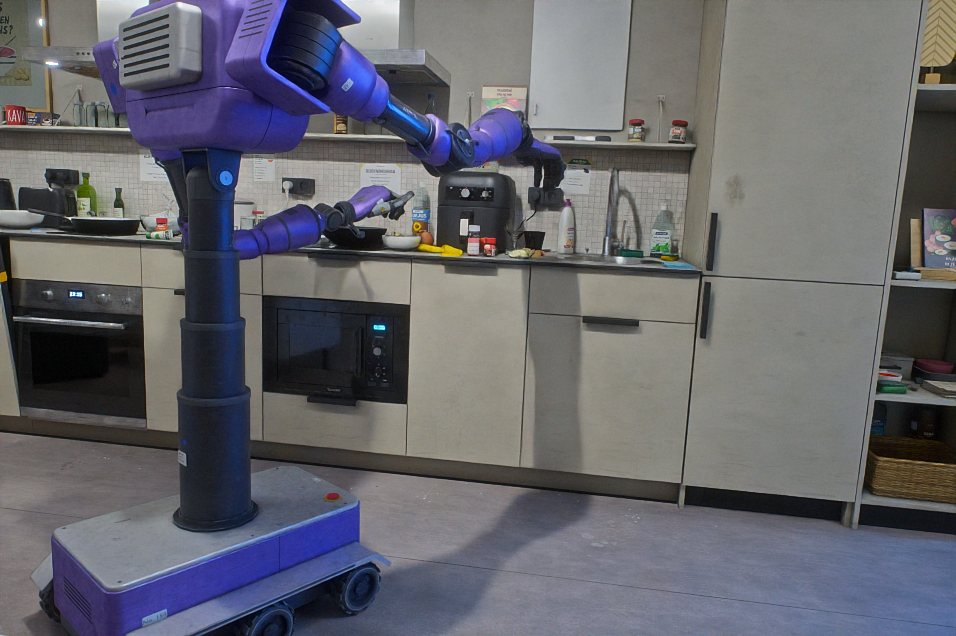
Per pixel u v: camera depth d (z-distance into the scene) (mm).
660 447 2580
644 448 2591
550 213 3105
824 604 2010
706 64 2689
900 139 2299
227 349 1671
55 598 1675
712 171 2409
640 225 3049
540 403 2631
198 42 1441
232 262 1666
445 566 2131
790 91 2332
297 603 1796
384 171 3198
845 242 2373
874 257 2365
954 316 2757
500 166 3111
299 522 1765
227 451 1697
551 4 2964
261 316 2766
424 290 2641
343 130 3114
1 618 1780
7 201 3282
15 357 2985
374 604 1913
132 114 1694
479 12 3036
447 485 2747
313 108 1395
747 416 2512
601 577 2106
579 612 1917
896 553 2341
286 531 1735
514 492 2707
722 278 2456
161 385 2885
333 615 1854
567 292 2553
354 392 2747
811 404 2469
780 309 2439
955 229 2527
